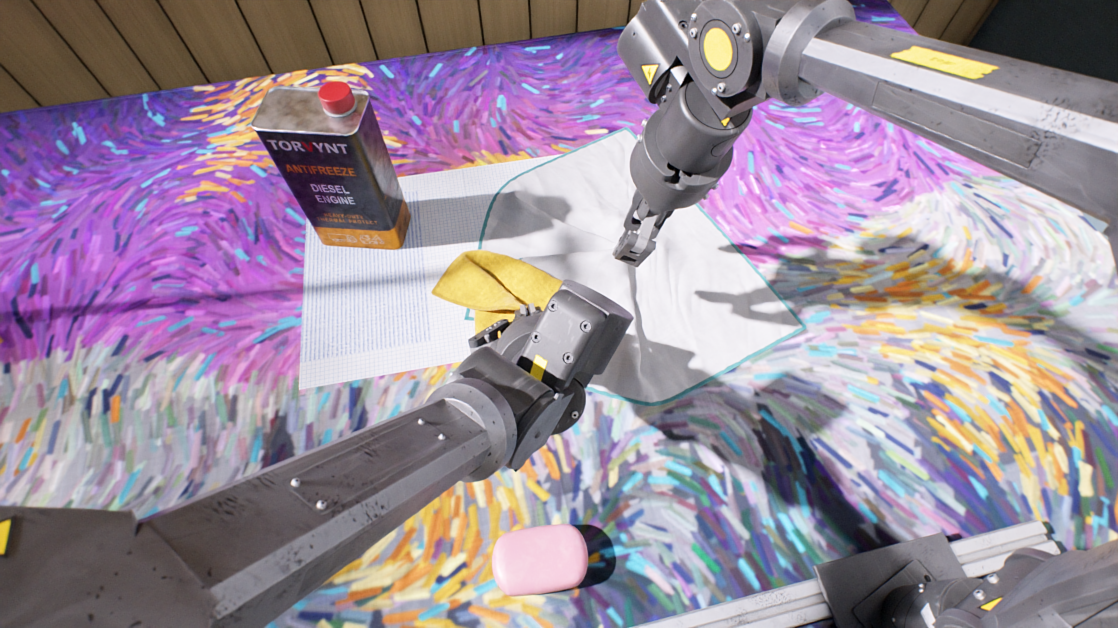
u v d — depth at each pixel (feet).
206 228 2.395
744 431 1.936
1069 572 0.989
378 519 0.694
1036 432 1.934
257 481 0.631
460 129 2.705
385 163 2.080
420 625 1.638
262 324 2.154
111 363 2.071
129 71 3.284
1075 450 1.902
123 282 2.254
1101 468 1.870
